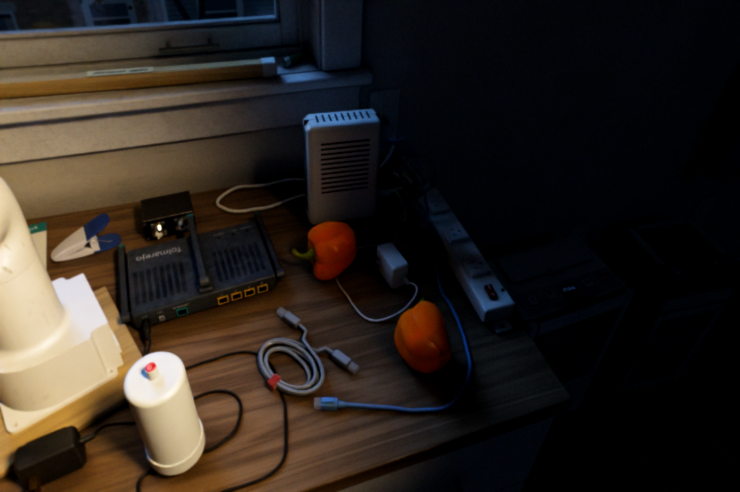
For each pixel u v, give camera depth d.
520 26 1.038
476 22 0.999
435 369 0.669
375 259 0.819
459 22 0.986
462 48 1.021
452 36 0.999
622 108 1.273
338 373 0.693
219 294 0.749
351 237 0.799
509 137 1.201
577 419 1.528
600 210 1.484
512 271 1.226
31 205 0.907
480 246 1.392
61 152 0.857
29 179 0.880
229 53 0.947
